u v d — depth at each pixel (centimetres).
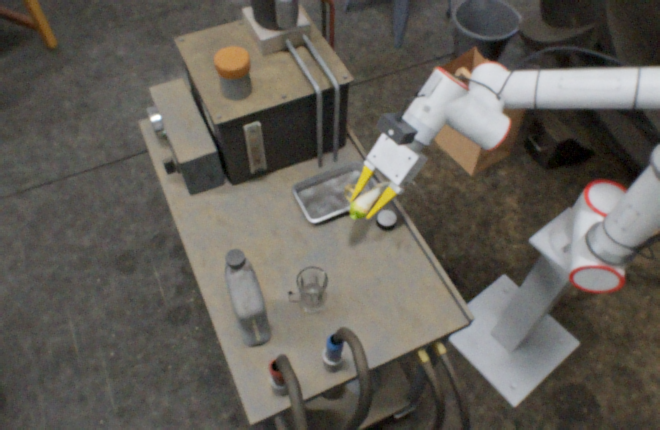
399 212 135.6
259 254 130.0
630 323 211.6
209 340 205.8
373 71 289.8
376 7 320.8
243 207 137.5
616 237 117.8
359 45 301.5
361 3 322.8
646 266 225.7
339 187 140.8
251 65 131.4
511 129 238.9
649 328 210.5
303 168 144.7
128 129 265.0
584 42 177.5
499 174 251.8
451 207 241.1
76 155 255.5
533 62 295.2
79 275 220.5
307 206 137.4
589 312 213.9
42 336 206.0
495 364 200.6
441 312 122.2
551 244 150.5
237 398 194.0
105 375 198.1
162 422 189.2
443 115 109.4
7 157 254.4
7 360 200.8
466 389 196.7
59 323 209.0
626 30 165.4
